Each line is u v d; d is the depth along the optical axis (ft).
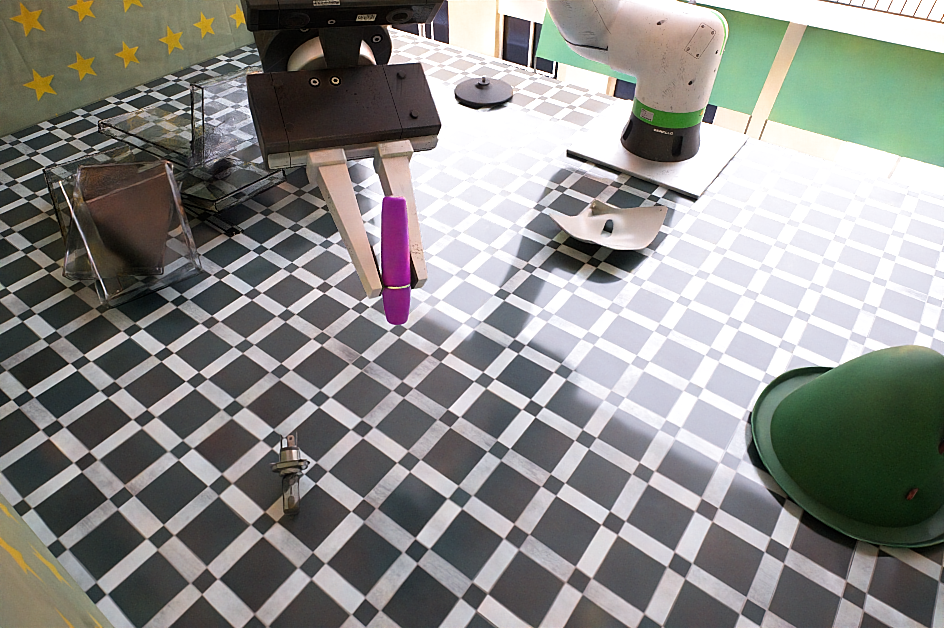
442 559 1.973
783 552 1.994
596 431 2.333
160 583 1.914
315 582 1.918
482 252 3.122
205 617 1.842
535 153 3.846
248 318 2.768
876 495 2.010
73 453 2.253
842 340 2.685
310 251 3.122
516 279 2.971
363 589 1.903
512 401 2.435
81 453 2.253
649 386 2.493
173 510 2.092
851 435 2.041
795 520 2.075
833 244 3.183
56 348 2.631
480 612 1.855
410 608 1.863
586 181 3.613
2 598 0.949
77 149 3.859
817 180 3.631
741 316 2.791
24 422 2.352
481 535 2.032
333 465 2.221
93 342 2.657
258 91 1.339
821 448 2.101
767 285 2.947
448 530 2.044
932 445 1.961
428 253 3.114
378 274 1.320
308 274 2.992
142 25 4.371
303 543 2.009
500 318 2.775
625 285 2.943
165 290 2.903
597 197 3.491
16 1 3.718
